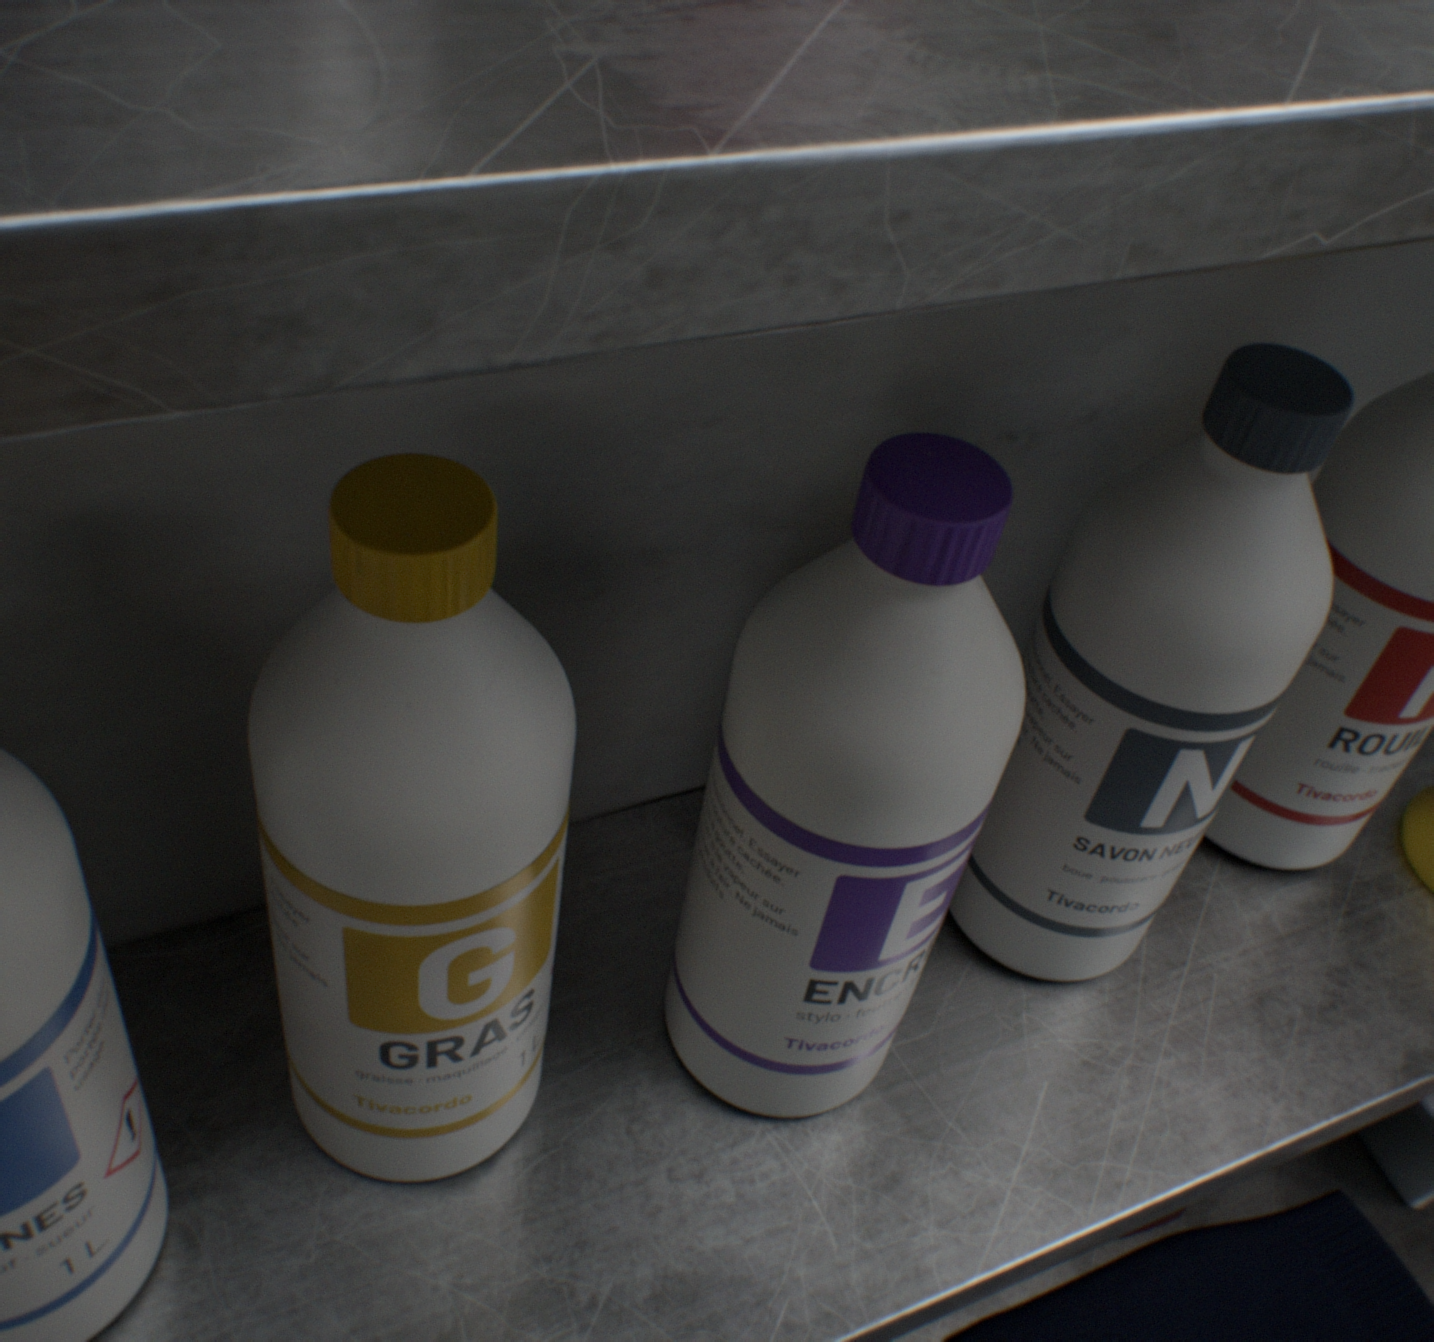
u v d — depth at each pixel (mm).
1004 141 157
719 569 529
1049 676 487
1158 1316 972
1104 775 487
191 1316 442
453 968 394
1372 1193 1068
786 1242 484
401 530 325
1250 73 176
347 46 148
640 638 537
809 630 387
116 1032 380
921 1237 491
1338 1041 570
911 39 169
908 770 384
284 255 130
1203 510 436
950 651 380
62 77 136
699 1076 512
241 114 135
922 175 155
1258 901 613
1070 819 505
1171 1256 1005
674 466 484
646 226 144
